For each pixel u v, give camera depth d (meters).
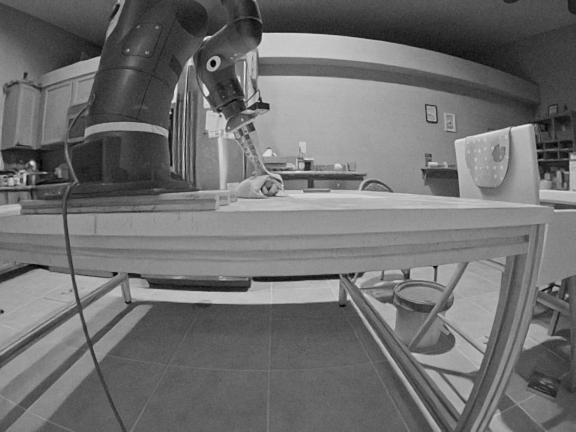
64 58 2.571
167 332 1.253
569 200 0.522
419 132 2.614
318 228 0.274
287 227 0.273
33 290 1.481
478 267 2.118
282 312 1.557
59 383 0.689
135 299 1.626
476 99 2.597
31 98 1.927
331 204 0.350
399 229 0.279
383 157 2.627
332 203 0.370
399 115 2.586
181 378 0.901
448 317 1.314
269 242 0.284
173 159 1.735
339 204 0.349
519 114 2.641
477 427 0.359
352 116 2.569
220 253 0.294
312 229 0.274
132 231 0.265
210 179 1.762
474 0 2.043
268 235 0.273
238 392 0.852
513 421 0.499
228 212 0.269
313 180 2.014
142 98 0.296
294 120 2.550
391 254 0.299
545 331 0.915
